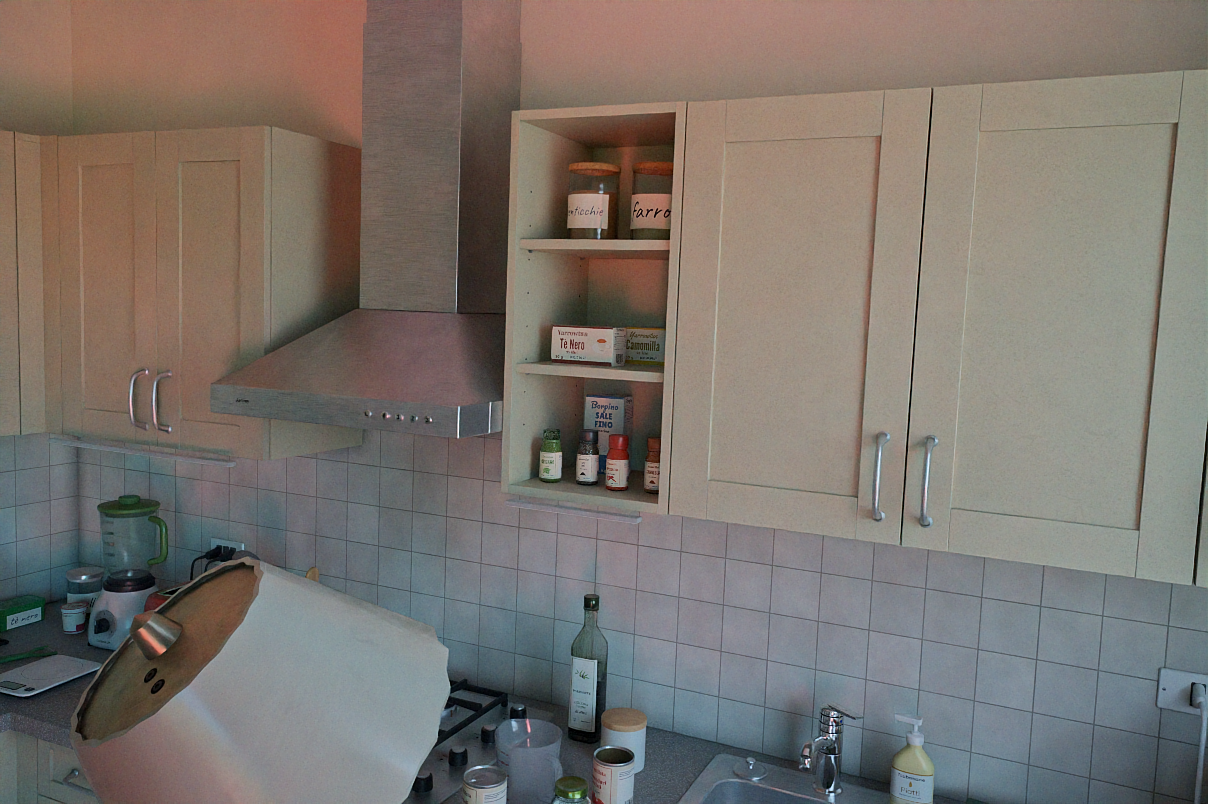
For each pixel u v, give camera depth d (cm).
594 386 212.1
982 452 150.6
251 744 48.2
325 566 250.5
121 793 48.6
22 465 273.0
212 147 213.0
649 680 213.3
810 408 161.5
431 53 198.6
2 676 225.1
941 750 187.8
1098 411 143.4
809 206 159.3
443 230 200.3
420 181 201.9
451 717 212.8
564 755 199.1
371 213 207.7
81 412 236.7
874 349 155.7
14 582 273.6
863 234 156.0
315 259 222.7
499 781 165.5
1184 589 168.7
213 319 217.4
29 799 216.0
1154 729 172.1
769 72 193.9
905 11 182.3
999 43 175.9
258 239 209.2
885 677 191.4
